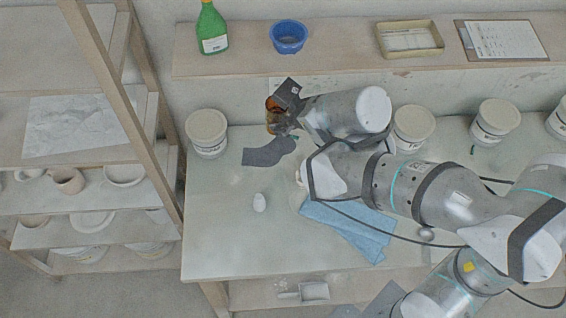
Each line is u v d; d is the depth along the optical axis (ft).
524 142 5.212
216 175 4.879
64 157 3.978
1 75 3.131
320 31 3.833
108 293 7.001
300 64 3.606
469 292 2.648
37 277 7.118
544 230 1.711
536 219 1.723
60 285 7.055
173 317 6.818
